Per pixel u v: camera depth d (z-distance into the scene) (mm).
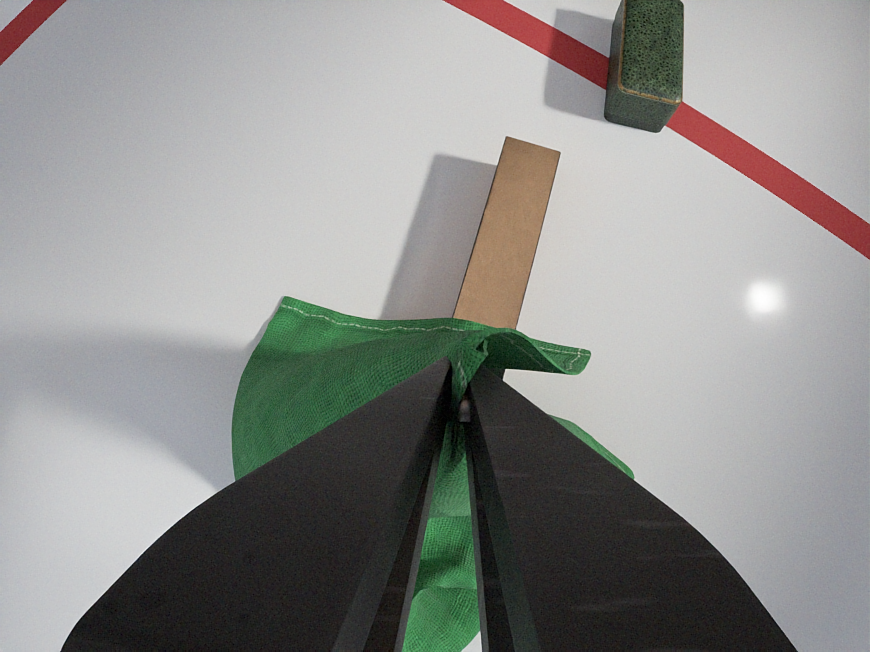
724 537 242
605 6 319
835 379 266
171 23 296
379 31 302
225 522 55
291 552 52
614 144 292
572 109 296
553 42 308
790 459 254
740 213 287
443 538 231
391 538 63
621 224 280
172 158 274
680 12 286
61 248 257
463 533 232
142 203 266
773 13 330
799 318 273
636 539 55
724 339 267
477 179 281
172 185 270
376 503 61
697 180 290
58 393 239
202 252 262
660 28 281
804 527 246
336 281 262
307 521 57
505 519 60
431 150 284
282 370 203
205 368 247
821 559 242
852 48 328
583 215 280
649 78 271
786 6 333
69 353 245
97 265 256
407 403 87
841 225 290
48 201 263
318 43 298
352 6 306
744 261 280
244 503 59
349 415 81
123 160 272
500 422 81
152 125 278
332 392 149
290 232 267
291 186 273
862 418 262
